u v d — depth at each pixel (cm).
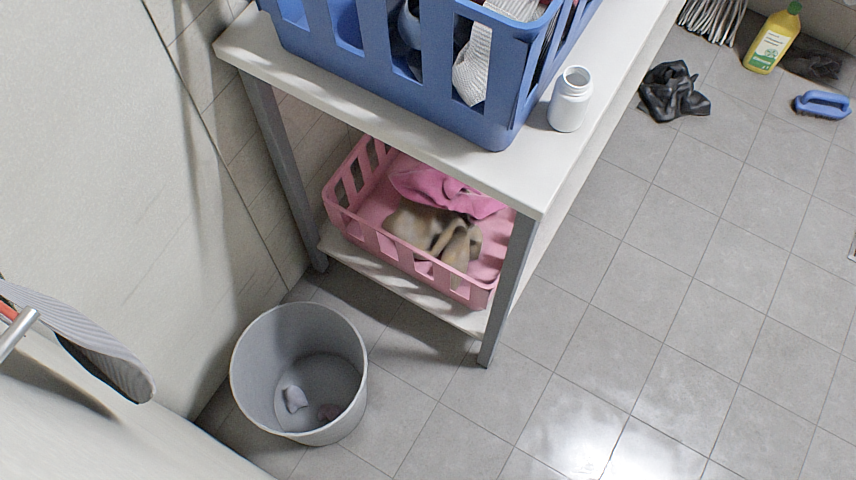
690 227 177.0
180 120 97.8
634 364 161.4
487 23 65.2
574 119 84.9
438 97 81.6
